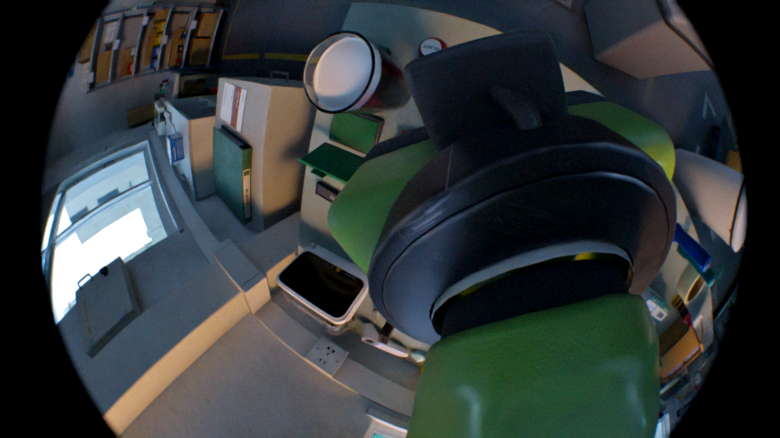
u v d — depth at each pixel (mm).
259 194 600
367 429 322
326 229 403
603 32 288
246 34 1127
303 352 436
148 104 963
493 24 624
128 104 675
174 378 180
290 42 1040
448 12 674
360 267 56
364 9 203
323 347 443
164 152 793
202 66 1299
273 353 413
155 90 998
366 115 271
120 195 440
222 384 266
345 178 260
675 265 108
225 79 479
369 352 526
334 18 873
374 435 5856
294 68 1122
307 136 661
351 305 329
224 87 489
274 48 1103
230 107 509
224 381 276
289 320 496
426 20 187
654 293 133
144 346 139
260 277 452
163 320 225
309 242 445
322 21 903
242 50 1218
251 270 455
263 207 624
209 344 320
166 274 384
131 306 182
